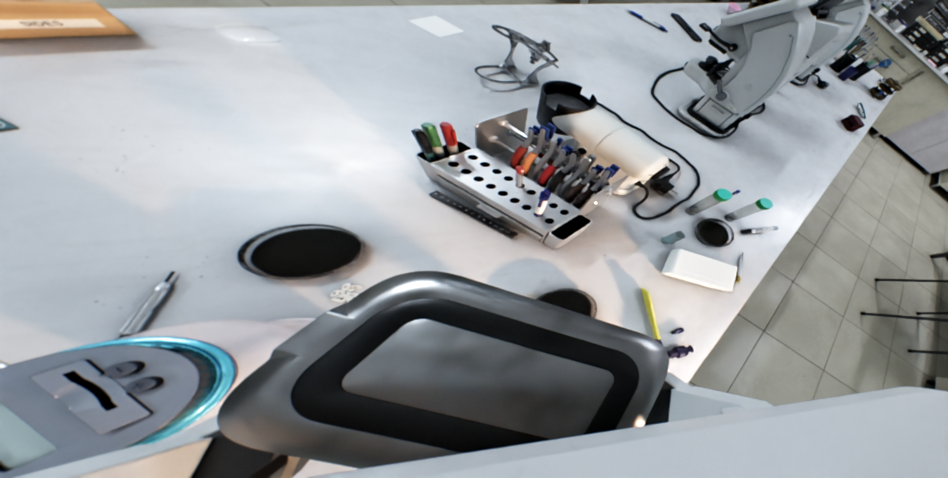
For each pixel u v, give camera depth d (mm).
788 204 805
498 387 57
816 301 1743
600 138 458
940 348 2090
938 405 60
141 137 321
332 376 50
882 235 2472
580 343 66
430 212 411
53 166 286
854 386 1571
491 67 555
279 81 403
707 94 702
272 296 310
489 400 56
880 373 1705
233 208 327
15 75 301
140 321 263
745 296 592
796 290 1711
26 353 237
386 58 486
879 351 1788
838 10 979
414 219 399
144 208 299
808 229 2040
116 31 345
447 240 405
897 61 2773
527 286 423
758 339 1438
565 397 61
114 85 330
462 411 54
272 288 313
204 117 351
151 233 293
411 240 387
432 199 420
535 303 69
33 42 317
